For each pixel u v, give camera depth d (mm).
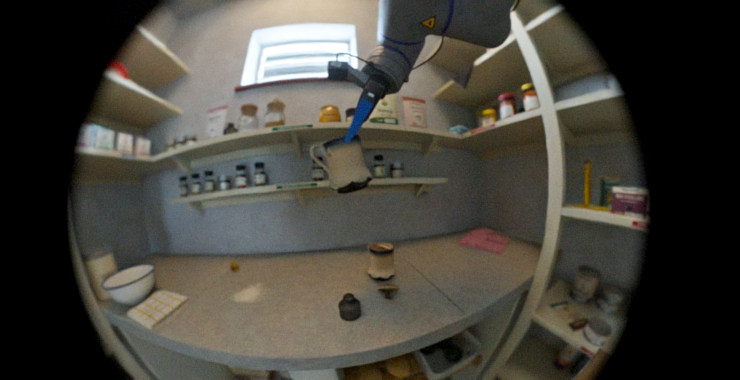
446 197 830
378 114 581
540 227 502
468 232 828
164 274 366
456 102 742
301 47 698
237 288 386
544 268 288
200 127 535
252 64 591
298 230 709
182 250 590
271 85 582
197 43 401
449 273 443
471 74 470
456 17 124
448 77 737
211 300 307
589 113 132
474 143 661
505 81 440
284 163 657
